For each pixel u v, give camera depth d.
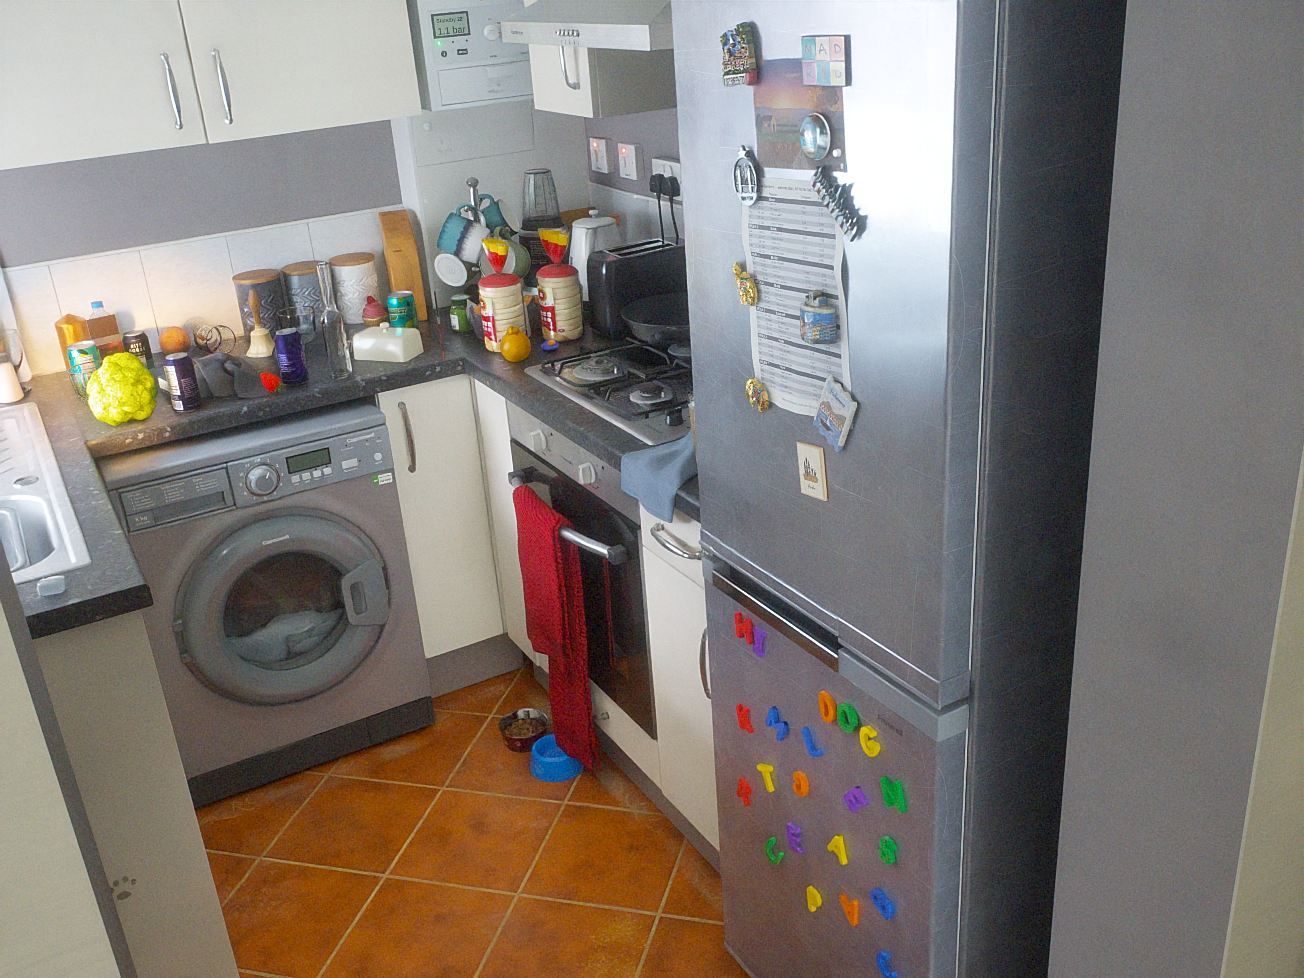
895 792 1.623
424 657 2.999
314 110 2.795
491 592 3.137
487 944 2.395
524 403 2.601
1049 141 1.297
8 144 2.516
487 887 2.544
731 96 1.556
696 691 2.272
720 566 1.935
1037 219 1.324
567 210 3.396
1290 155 1.000
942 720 1.514
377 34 2.811
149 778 2.009
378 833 2.726
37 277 2.903
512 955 2.364
